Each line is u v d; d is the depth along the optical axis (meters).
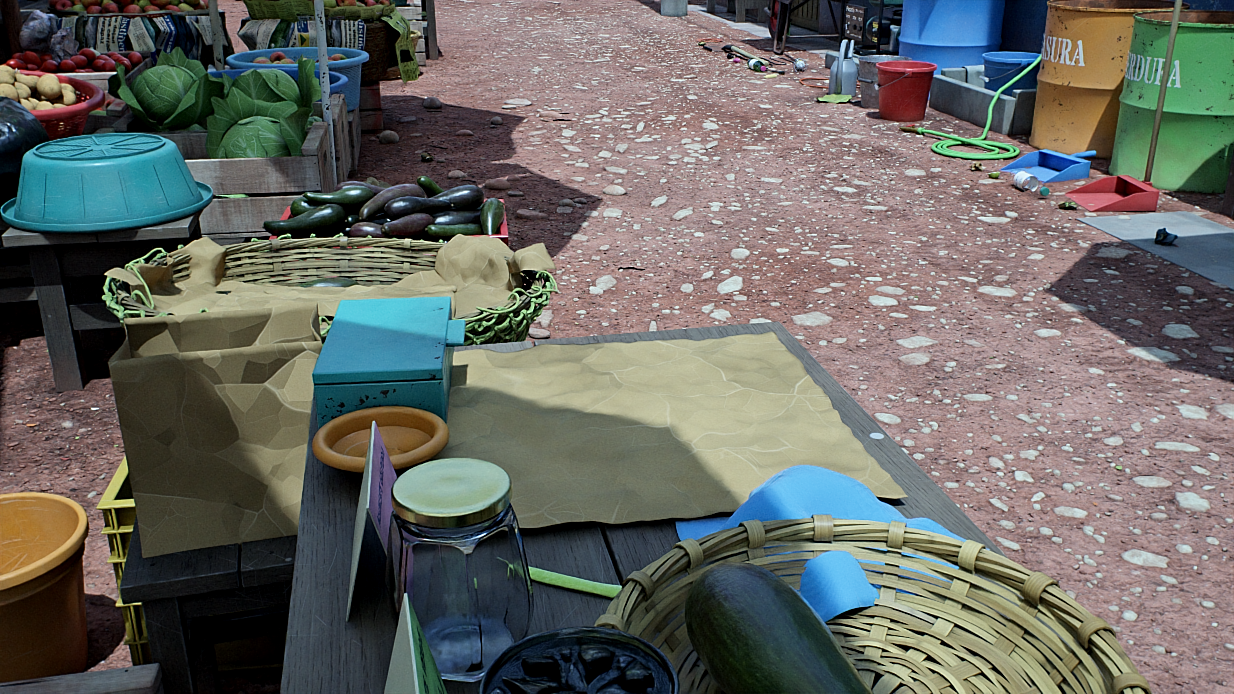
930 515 0.870
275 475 1.321
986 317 3.002
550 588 0.782
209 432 1.279
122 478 1.586
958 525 0.857
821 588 0.744
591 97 6.295
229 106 3.167
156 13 4.730
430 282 2.510
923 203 4.108
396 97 6.316
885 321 2.990
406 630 0.605
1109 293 3.188
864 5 8.028
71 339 2.539
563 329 2.943
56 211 2.417
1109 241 3.661
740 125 5.526
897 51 6.792
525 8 11.205
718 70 7.261
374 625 0.743
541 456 0.946
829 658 0.607
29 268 2.999
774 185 4.384
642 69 7.275
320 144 3.048
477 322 1.969
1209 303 3.117
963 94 5.557
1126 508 2.083
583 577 0.794
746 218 3.933
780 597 0.639
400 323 1.077
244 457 1.301
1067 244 3.645
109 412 2.476
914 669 0.687
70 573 1.571
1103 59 4.635
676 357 1.154
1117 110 4.687
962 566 0.732
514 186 4.393
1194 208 4.034
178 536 1.311
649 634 0.692
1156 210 4.018
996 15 6.004
